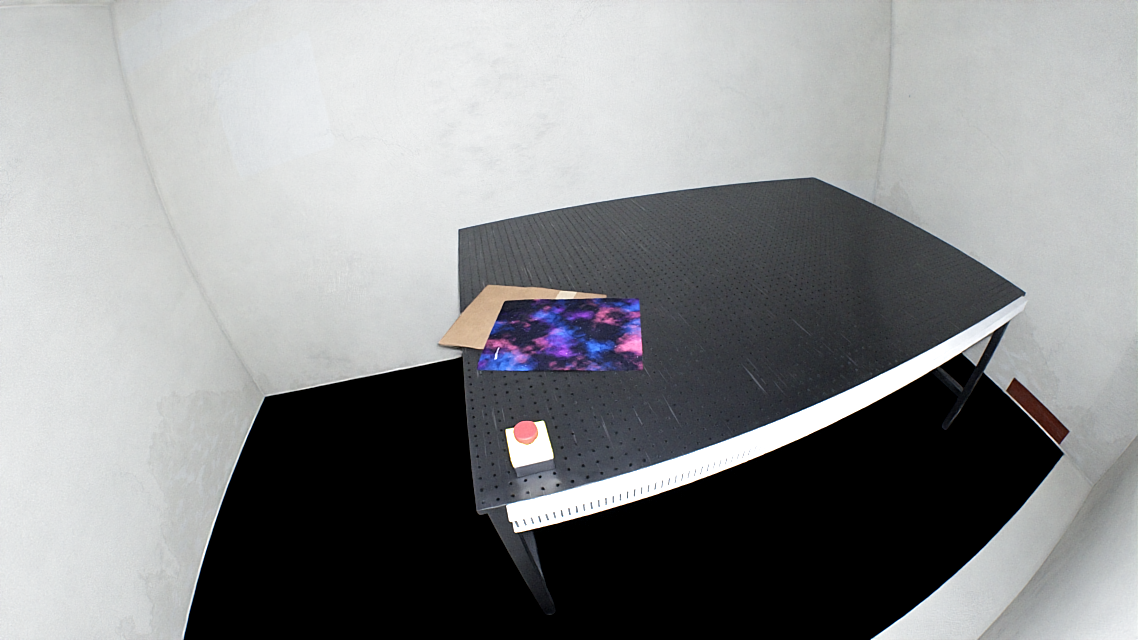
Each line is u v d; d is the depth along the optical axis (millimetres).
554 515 623
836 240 1266
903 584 873
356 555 1226
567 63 1455
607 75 1511
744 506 1267
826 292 1007
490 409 799
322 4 1091
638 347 909
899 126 1737
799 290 1029
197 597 980
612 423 744
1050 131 829
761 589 1011
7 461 382
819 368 778
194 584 1020
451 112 1475
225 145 1270
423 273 1841
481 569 1188
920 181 1716
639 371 846
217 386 1589
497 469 678
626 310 1033
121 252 1021
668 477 634
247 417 1789
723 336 909
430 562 1212
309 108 1310
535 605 1076
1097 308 773
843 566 997
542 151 1648
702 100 1637
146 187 1164
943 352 746
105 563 640
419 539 1288
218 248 1497
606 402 784
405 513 1380
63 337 700
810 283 1052
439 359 2128
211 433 1462
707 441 676
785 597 970
